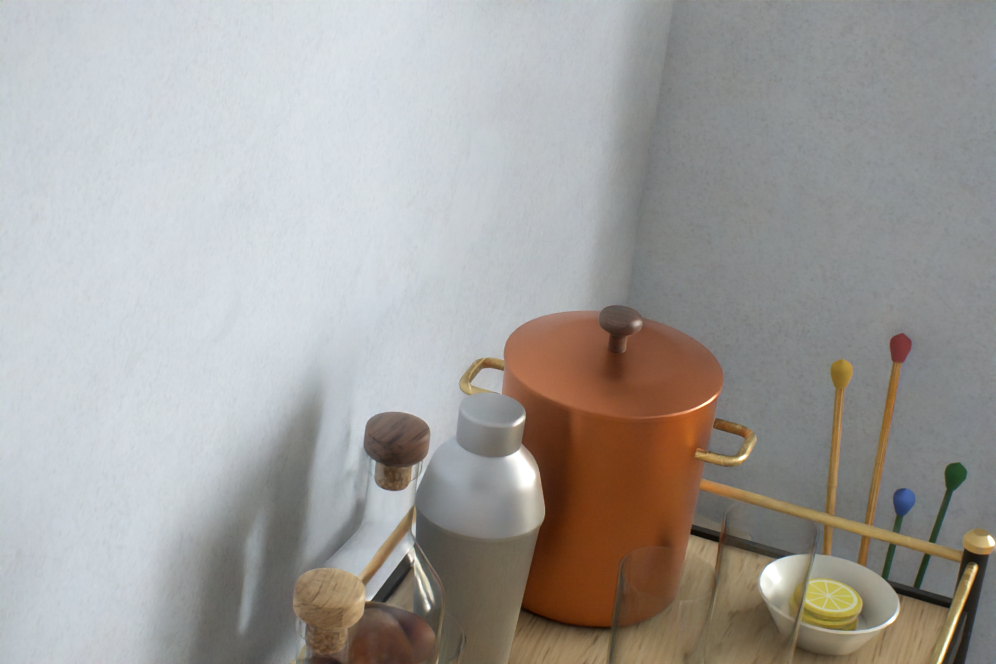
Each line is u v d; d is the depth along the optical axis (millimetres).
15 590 1576
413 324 2208
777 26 2787
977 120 2757
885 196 2820
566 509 1983
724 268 2911
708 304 2934
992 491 2911
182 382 1745
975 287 2828
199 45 1631
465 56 2157
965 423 2891
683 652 2017
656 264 2935
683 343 2035
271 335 1885
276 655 2082
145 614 1789
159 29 1569
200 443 1805
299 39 1791
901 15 2740
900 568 2983
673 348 2020
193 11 1609
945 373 2876
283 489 1996
